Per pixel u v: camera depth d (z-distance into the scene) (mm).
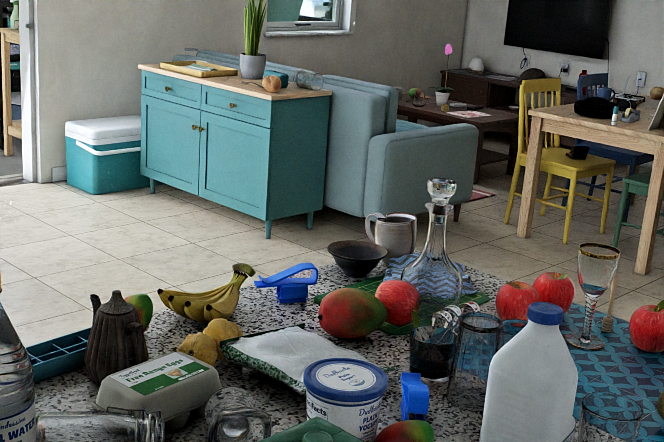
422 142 5085
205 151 5213
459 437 1283
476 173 6555
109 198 5589
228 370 1433
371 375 1183
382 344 1568
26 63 5622
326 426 834
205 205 5586
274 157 4872
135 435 1059
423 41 8179
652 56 7350
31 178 5811
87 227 5020
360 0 7473
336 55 7434
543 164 5381
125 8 5932
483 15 8405
